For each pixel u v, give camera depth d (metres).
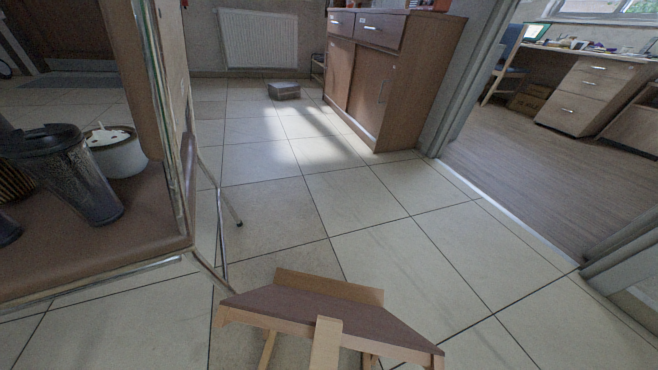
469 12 1.132
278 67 2.790
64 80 2.143
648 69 1.737
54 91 1.896
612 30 2.210
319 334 0.280
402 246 0.905
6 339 0.557
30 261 0.278
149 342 0.578
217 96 2.174
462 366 0.598
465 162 1.540
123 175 0.406
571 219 1.144
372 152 1.526
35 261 0.278
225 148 1.397
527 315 0.725
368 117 1.565
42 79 2.109
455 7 1.200
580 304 0.772
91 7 2.140
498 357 0.623
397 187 1.230
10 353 0.537
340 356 0.592
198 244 0.826
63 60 2.299
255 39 2.517
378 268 0.814
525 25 2.220
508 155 1.695
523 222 1.091
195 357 0.562
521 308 0.742
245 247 0.834
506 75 2.555
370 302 0.639
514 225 1.068
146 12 0.177
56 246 0.297
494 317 0.710
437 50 1.182
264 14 2.403
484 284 0.801
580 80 1.996
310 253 0.839
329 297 0.610
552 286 0.819
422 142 1.560
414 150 1.617
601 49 2.016
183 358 0.559
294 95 2.353
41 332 0.575
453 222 1.046
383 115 1.339
